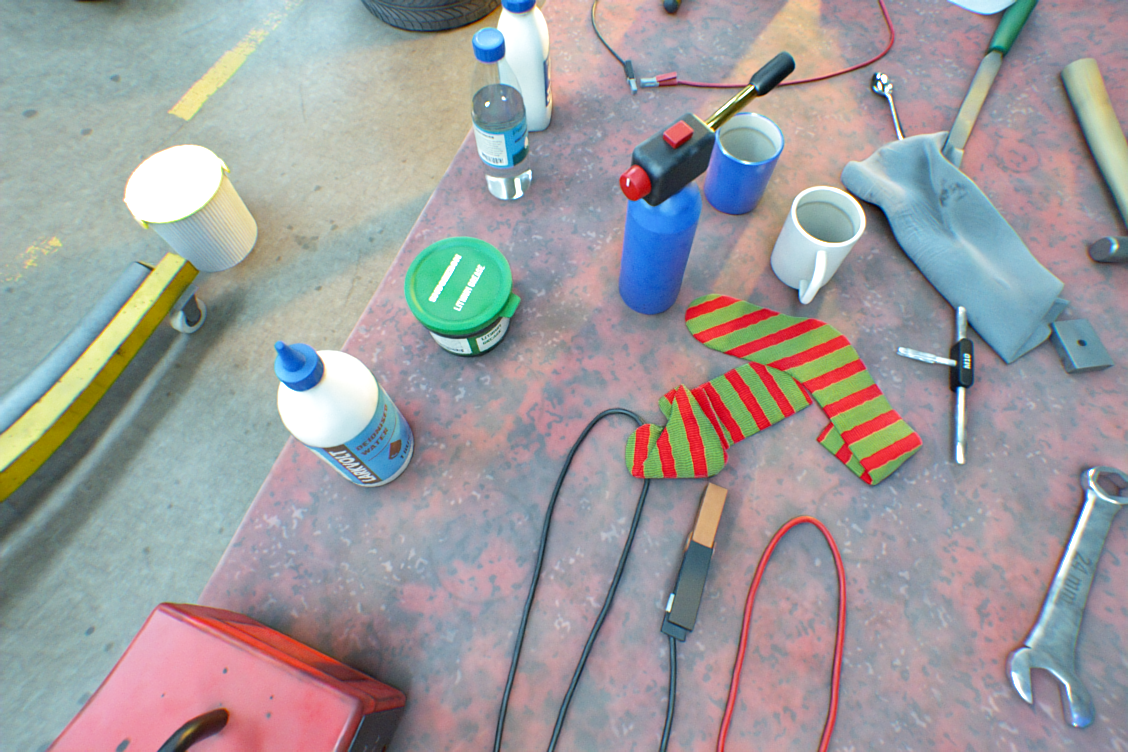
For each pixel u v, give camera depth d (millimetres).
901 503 656
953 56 948
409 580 627
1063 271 779
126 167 2017
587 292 771
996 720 570
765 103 905
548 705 578
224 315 1774
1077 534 632
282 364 486
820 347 732
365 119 2095
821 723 569
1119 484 659
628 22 983
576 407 705
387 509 658
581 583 624
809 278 742
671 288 712
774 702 577
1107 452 678
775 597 617
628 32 973
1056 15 976
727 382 713
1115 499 644
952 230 755
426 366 729
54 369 1518
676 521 650
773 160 738
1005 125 886
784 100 908
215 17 2333
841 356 726
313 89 2160
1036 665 582
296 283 1818
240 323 1762
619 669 591
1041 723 571
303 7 2353
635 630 606
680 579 594
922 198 807
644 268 672
